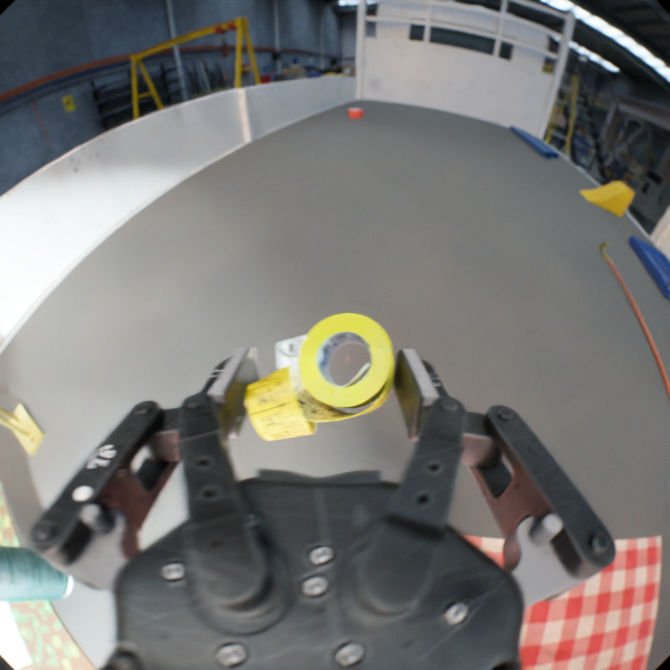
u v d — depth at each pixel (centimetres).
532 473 5.5
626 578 13.8
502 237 54.1
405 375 10.8
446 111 208.0
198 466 5.3
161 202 66.0
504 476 7.5
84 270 47.8
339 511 5.1
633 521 18.1
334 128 116.3
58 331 36.8
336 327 13.0
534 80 151.1
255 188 66.9
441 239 51.7
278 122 119.4
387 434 28.5
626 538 17.0
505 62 149.8
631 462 23.0
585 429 27.1
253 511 5.0
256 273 44.4
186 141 72.2
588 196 85.4
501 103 183.4
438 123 147.4
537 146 132.3
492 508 6.7
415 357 11.2
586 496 21.8
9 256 32.4
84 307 40.4
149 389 31.0
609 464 23.6
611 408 28.4
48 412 27.3
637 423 26.3
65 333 36.5
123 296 41.8
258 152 90.1
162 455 7.7
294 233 51.9
